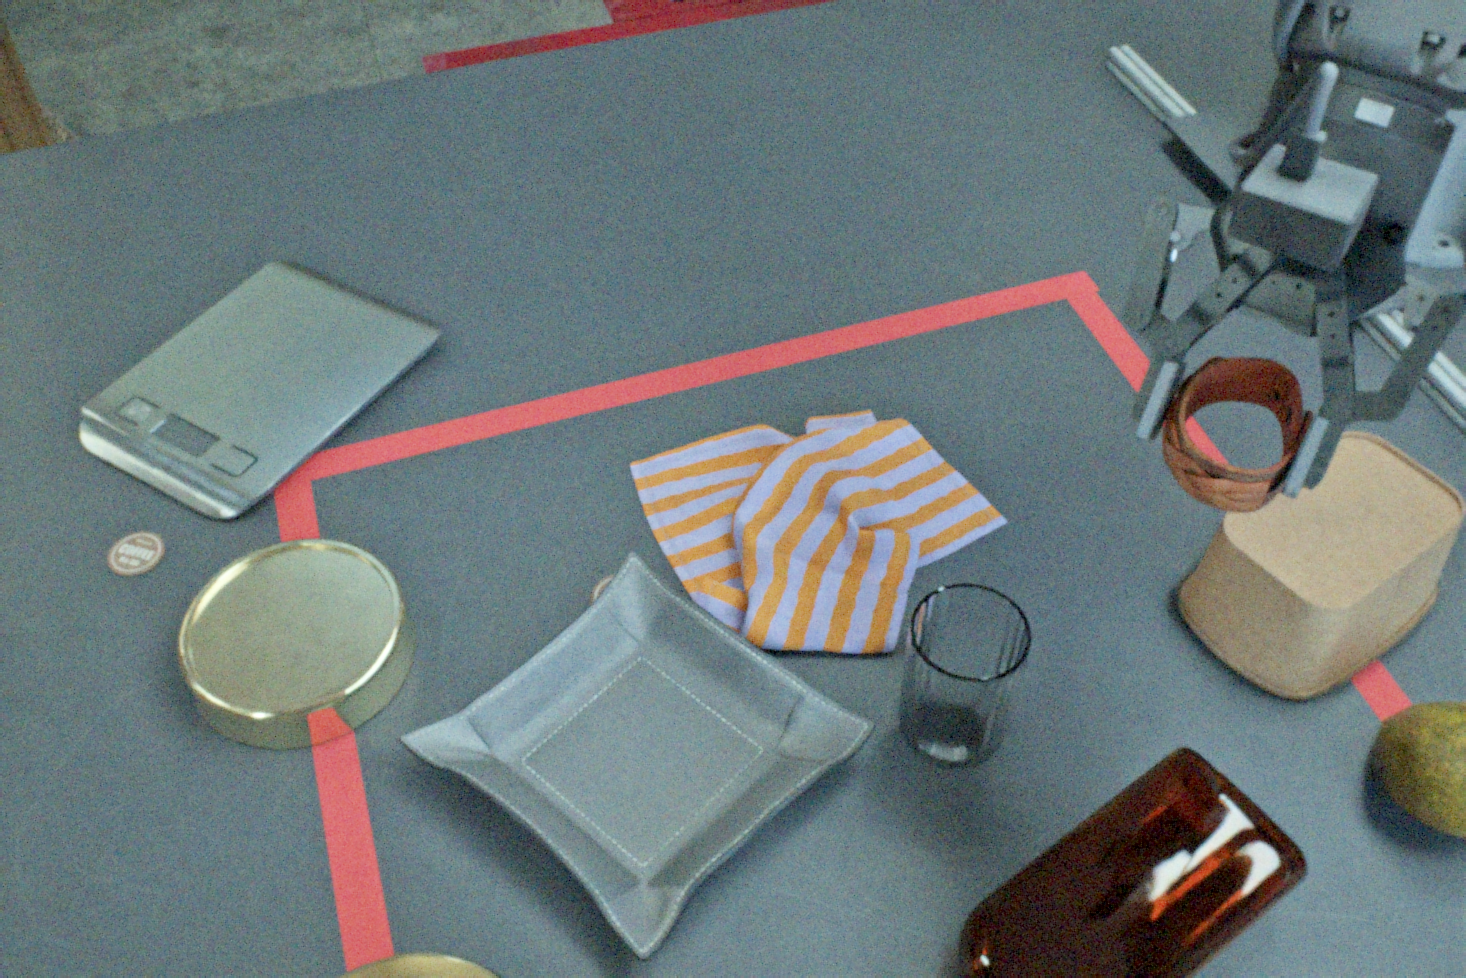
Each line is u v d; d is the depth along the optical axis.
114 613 0.877
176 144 1.248
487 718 0.795
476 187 1.193
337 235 1.149
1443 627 0.858
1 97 1.928
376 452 0.973
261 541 0.918
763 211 1.164
